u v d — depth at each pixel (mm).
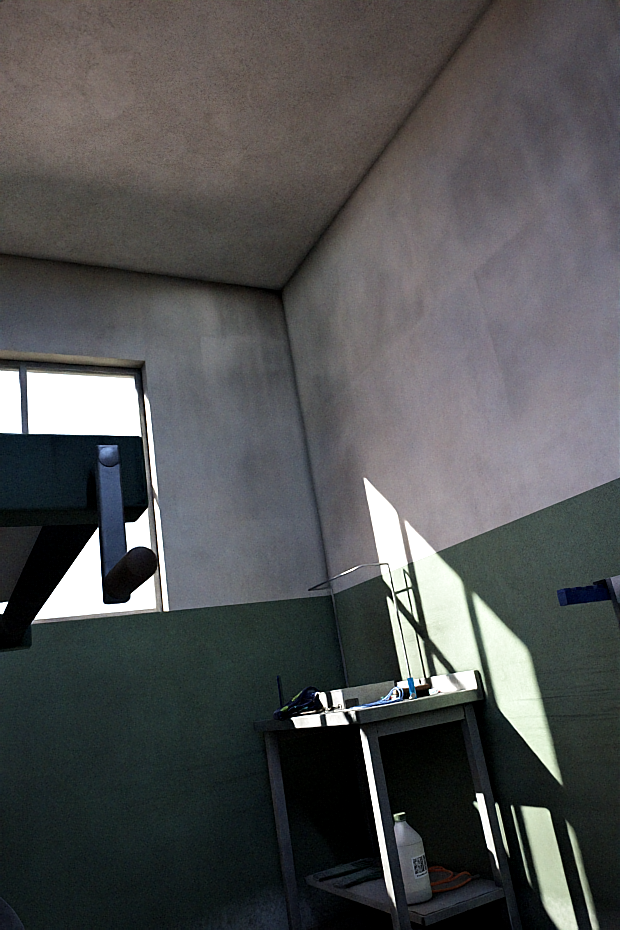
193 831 2748
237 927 2699
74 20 2245
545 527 2186
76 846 2560
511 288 2324
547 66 2194
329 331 3415
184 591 3067
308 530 3449
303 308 3663
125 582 497
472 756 2375
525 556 2260
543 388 2197
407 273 2844
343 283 3299
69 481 597
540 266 2212
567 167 2120
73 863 2538
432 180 2704
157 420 3298
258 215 3277
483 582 2434
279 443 3553
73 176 2867
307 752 3058
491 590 2398
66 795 2602
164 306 3537
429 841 2694
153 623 2960
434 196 2692
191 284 3658
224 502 3302
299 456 3578
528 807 2244
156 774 2761
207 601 3097
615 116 1971
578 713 2070
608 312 1986
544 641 2187
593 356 2030
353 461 3208
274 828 2886
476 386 2472
